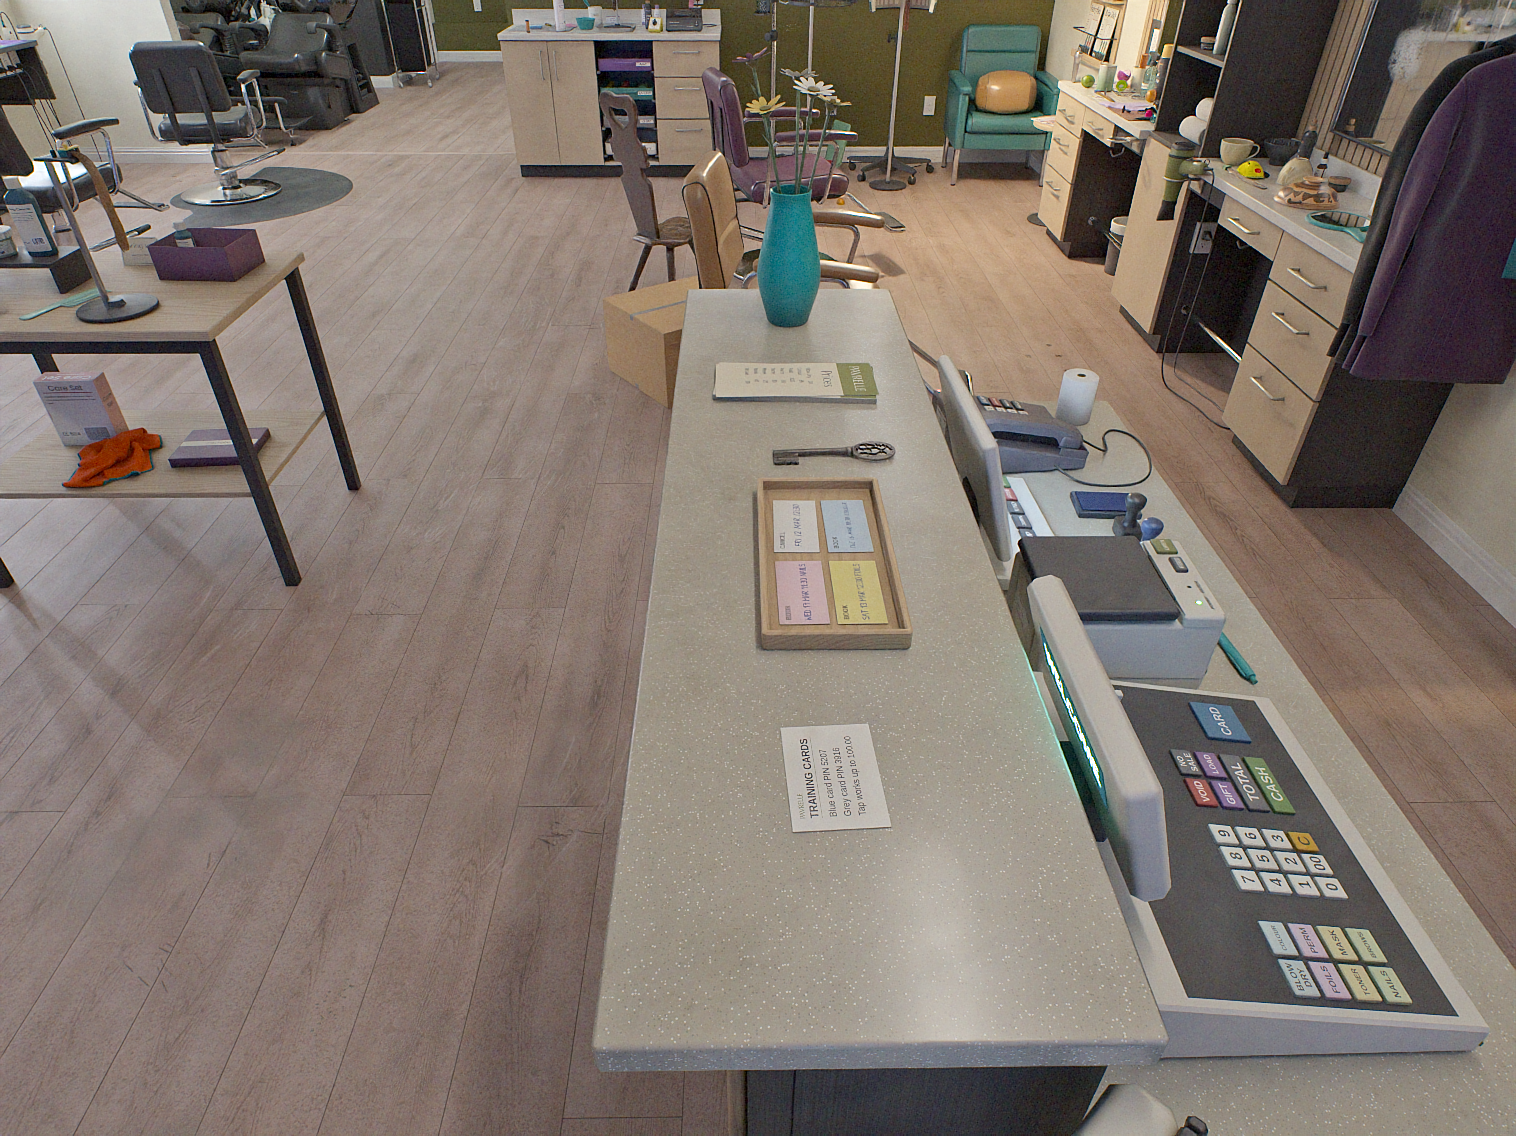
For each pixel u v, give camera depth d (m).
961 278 4.802
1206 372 3.876
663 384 3.548
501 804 2.044
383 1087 1.562
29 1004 1.676
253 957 1.751
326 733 2.214
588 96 6.098
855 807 0.665
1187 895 0.756
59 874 1.896
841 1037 0.533
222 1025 1.646
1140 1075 0.710
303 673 2.382
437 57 10.629
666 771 0.693
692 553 0.920
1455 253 2.320
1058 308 4.462
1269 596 2.651
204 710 2.274
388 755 2.158
